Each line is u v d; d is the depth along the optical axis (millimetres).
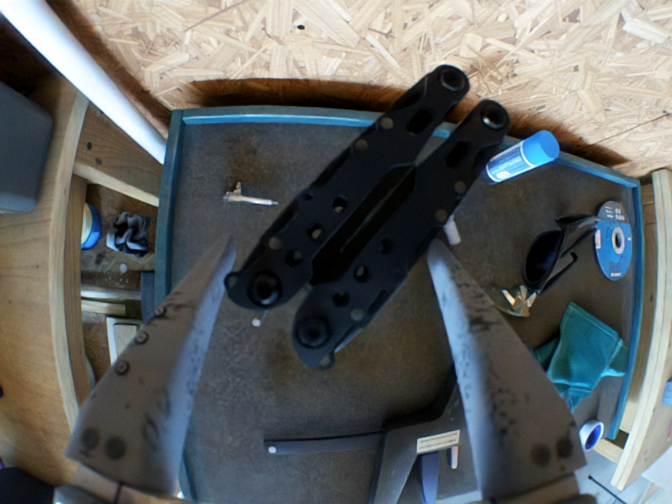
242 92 274
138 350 56
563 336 285
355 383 261
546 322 286
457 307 75
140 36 162
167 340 60
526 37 158
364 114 253
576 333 282
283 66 233
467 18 155
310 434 255
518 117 285
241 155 255
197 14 154
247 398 250
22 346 157
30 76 154
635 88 160
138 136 251
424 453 249
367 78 251
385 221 87
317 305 84
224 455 245
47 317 162
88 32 137
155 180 380
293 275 84
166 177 233
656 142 233
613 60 142
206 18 160
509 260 281
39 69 152
